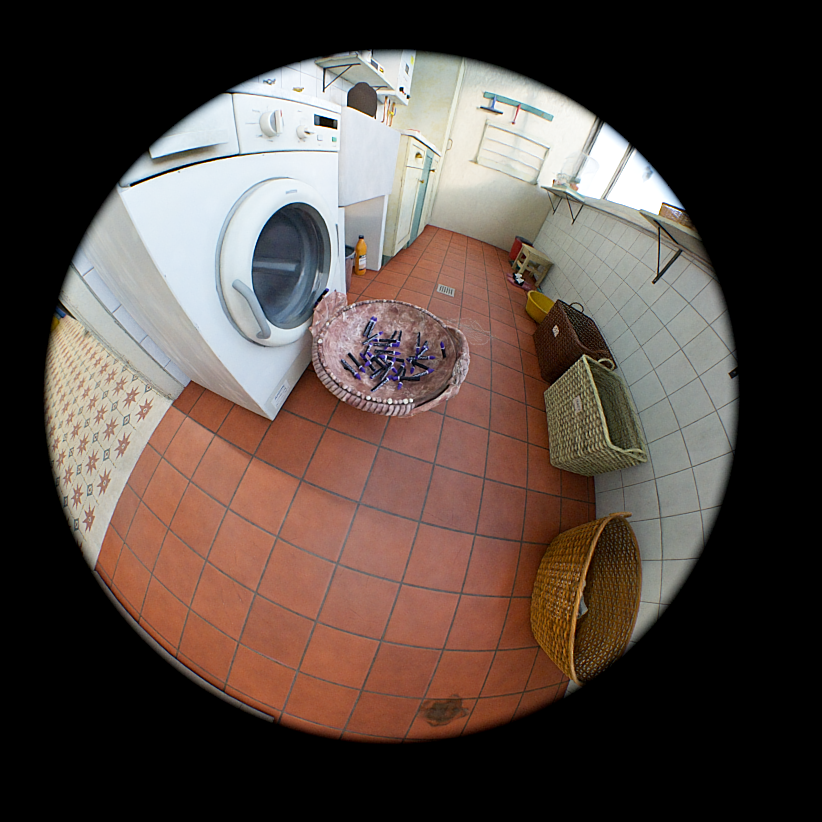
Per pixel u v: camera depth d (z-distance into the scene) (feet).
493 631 1.268
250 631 1.039
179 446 1.827
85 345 2.204
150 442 1.741
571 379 2.340
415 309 2.340
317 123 0.790
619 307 2.345
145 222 0.379
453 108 2.904
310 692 0.782
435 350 2.303
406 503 1.958
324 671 0.951
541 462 2.344
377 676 0.979
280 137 0.671
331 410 2.385
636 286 1.934
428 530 1.835
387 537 1.764
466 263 5.264
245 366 1.469
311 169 1.093
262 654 0.929
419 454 2.246
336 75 1.241
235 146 0.501
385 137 1.642
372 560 1.632
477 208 6.101
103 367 2.065
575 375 2.267
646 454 1.474
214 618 1.004
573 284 3.767
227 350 1.225
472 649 1.164
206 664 0.668
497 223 6.316
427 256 5.088
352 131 1.151
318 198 1.216
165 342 1.352
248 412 2.216
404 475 2.107
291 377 2.291
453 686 0.918
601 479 2.132
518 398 2.846
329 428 2.270
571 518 1.956
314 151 0.994
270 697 0.650
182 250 0.625
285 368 2.083
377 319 2.432
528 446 2.448
